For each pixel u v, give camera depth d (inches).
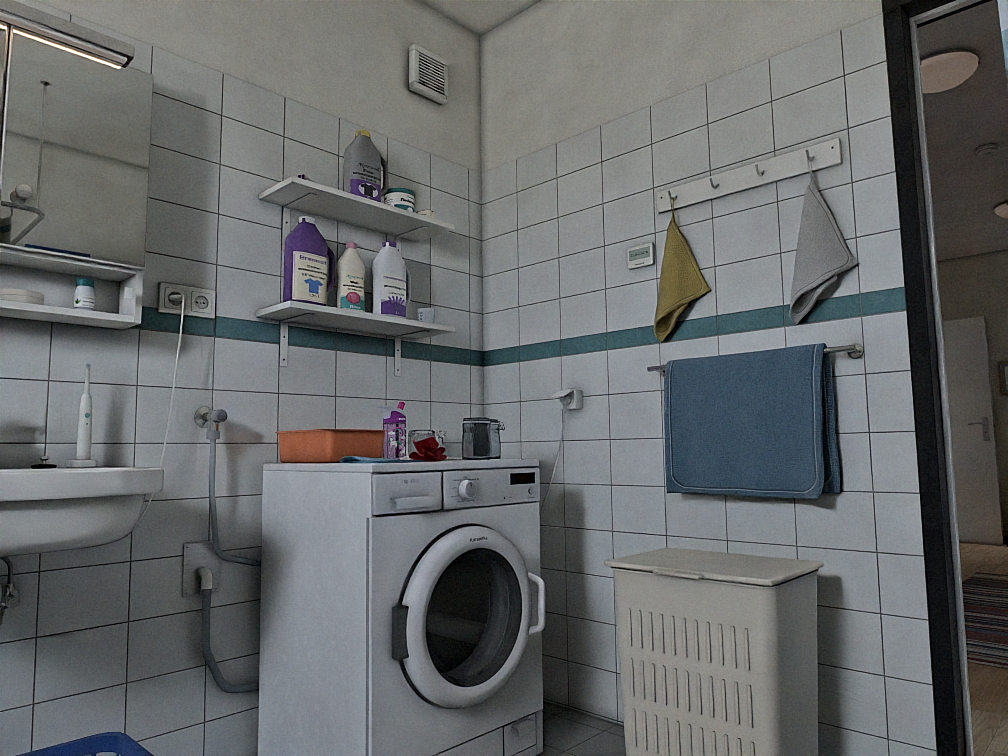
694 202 83.63
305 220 81.70
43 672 62.88
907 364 67.17
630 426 88.56
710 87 83.79
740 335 79.17
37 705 62.33
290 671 71.37
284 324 83.34
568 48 100.33
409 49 101.51
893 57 69.60
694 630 62.17
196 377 75.32
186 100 76.89
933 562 64.41
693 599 62.44
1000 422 239.98
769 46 79.26
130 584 68.86
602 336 92.50
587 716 89.59
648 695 65.26
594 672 89.88
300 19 88.89
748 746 58.46
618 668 87.42
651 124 89.31
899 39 69.31
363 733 62.25
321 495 69.43
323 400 86.60
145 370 71.53
